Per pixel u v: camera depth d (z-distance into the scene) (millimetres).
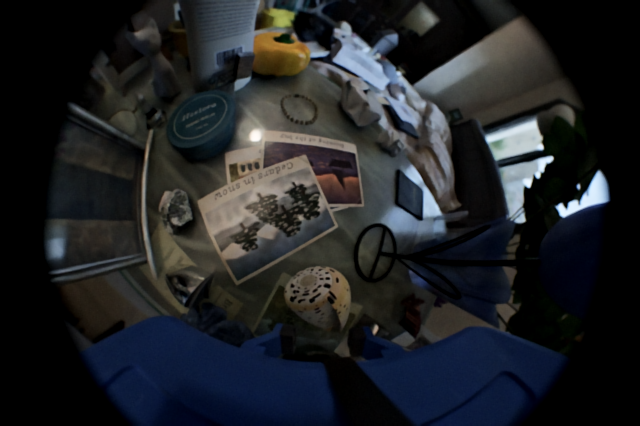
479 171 779
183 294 69
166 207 89
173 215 95
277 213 166
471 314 478
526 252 99
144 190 78
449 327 548
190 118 90
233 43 65
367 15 905
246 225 150
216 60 72
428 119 991
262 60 123
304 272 152
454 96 1226
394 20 1171
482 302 458
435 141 781
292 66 151
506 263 59
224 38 53
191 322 78
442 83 1190
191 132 93
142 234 78
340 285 128
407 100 963
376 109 196
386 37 1237
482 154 795
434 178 708
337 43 537
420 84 1451
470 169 874
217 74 90
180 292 69
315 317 120
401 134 795
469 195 801
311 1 1122
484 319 385
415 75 1563
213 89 101
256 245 153
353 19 1512
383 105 770
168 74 59
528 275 84
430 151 691
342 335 198
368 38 1940
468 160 931
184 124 88
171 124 79
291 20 653
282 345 72
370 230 236
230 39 58
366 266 227
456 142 1164
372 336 75
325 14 1565
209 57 63
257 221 156
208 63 69
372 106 191
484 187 692
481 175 749
